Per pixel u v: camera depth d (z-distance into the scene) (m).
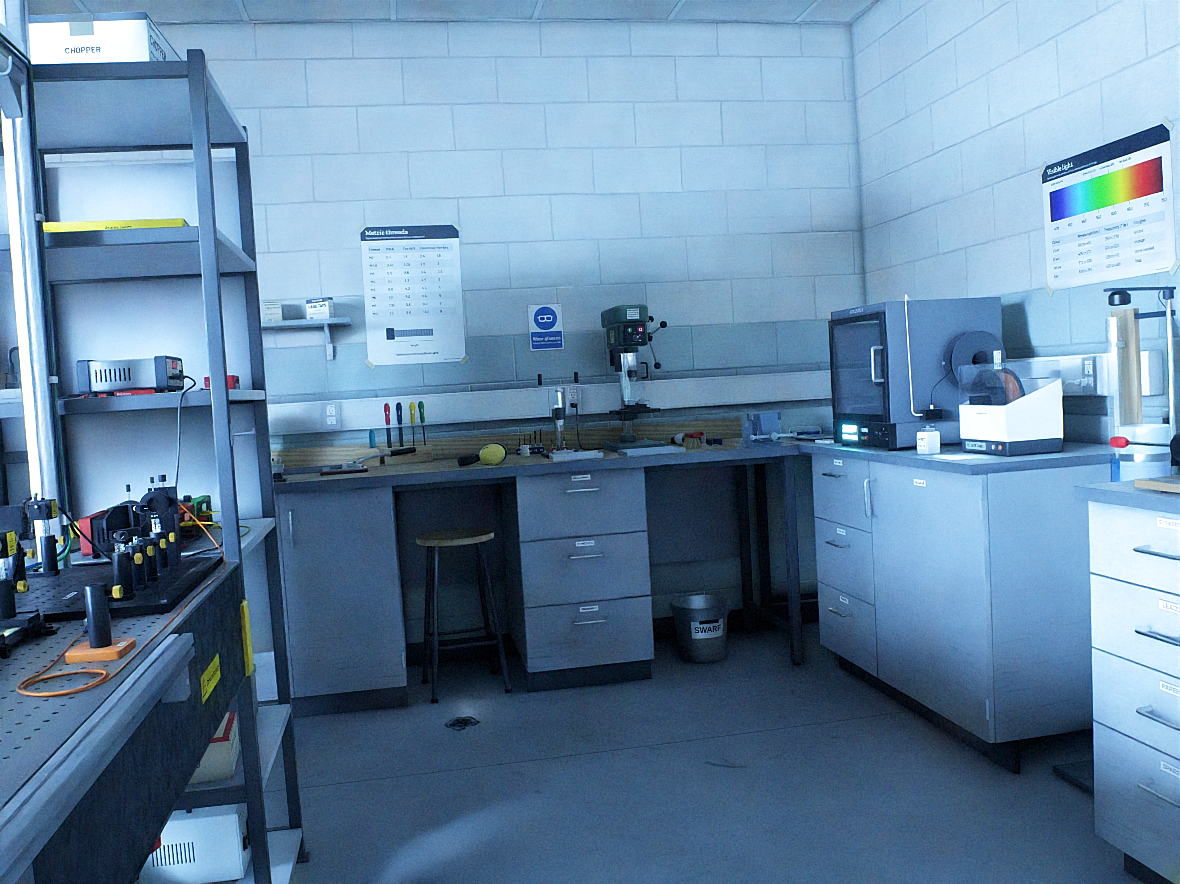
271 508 2.533
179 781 1.277
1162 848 2.021
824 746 3.170
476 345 4.427
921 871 2.331
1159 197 2.855
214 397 1.955
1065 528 2.839
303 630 3.693
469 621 4.474
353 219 4.309
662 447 4.064
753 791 2.860
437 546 3.902
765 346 4.665
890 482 3.319
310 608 3.695
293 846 2.470
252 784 1.999
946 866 2.346
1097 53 3.060
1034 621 2.834
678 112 4.543
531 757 3.238
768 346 4.667
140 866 1.070
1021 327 3.562
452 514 4.404
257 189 4.232
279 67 4.226
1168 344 2.497
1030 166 3.438
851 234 4.717
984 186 3.720
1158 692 2.012
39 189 1.837
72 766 0.807
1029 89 3.407
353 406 4.295
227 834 2.281
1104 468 2.853
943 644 3.048
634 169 4.518
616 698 3.797
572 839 2.626
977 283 3.816
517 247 4.440
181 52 4.152
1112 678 2.149
